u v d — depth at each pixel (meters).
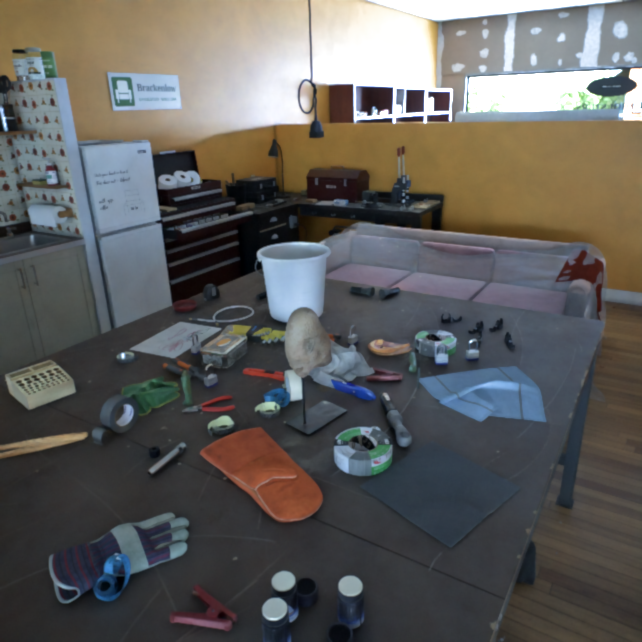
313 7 6.349
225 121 5.446
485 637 0.890
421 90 8.605
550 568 2.098
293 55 6.186
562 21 8.467
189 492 1.249
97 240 3.766
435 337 1.961
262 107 5.886
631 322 4.370
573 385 1.665
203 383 1.746
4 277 3.263
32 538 1.127
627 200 4.517
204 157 5.286
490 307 2.318
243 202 5.448
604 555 2.150
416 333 2.078
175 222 4.470
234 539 1.109
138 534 1.085
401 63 8.502
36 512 1.201
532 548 2.079
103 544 1.060
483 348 1.934
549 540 2.232
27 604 0.975
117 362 1.912
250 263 5.330
